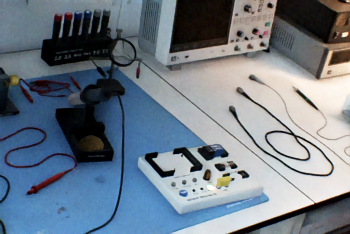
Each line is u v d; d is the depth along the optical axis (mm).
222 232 1551
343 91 2216
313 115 2054
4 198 1492
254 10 2192
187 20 2045
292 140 1919
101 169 1644
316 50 2224
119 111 1862
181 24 2038
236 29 2177
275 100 2082
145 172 1650
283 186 1737
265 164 1800
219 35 2143
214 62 2202
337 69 2261
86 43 2019
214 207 1613
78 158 1636
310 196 1725
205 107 1970
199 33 2092
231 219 1594
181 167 1662
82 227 1472
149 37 2102
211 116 1937
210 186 1618
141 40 2131
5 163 1592
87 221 1490
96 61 2059
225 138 1861
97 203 1543
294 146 1897
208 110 1960
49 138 1703
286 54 2318
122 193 1588
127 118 1842
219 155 1725
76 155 1646
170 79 2059
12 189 1525
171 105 1943
